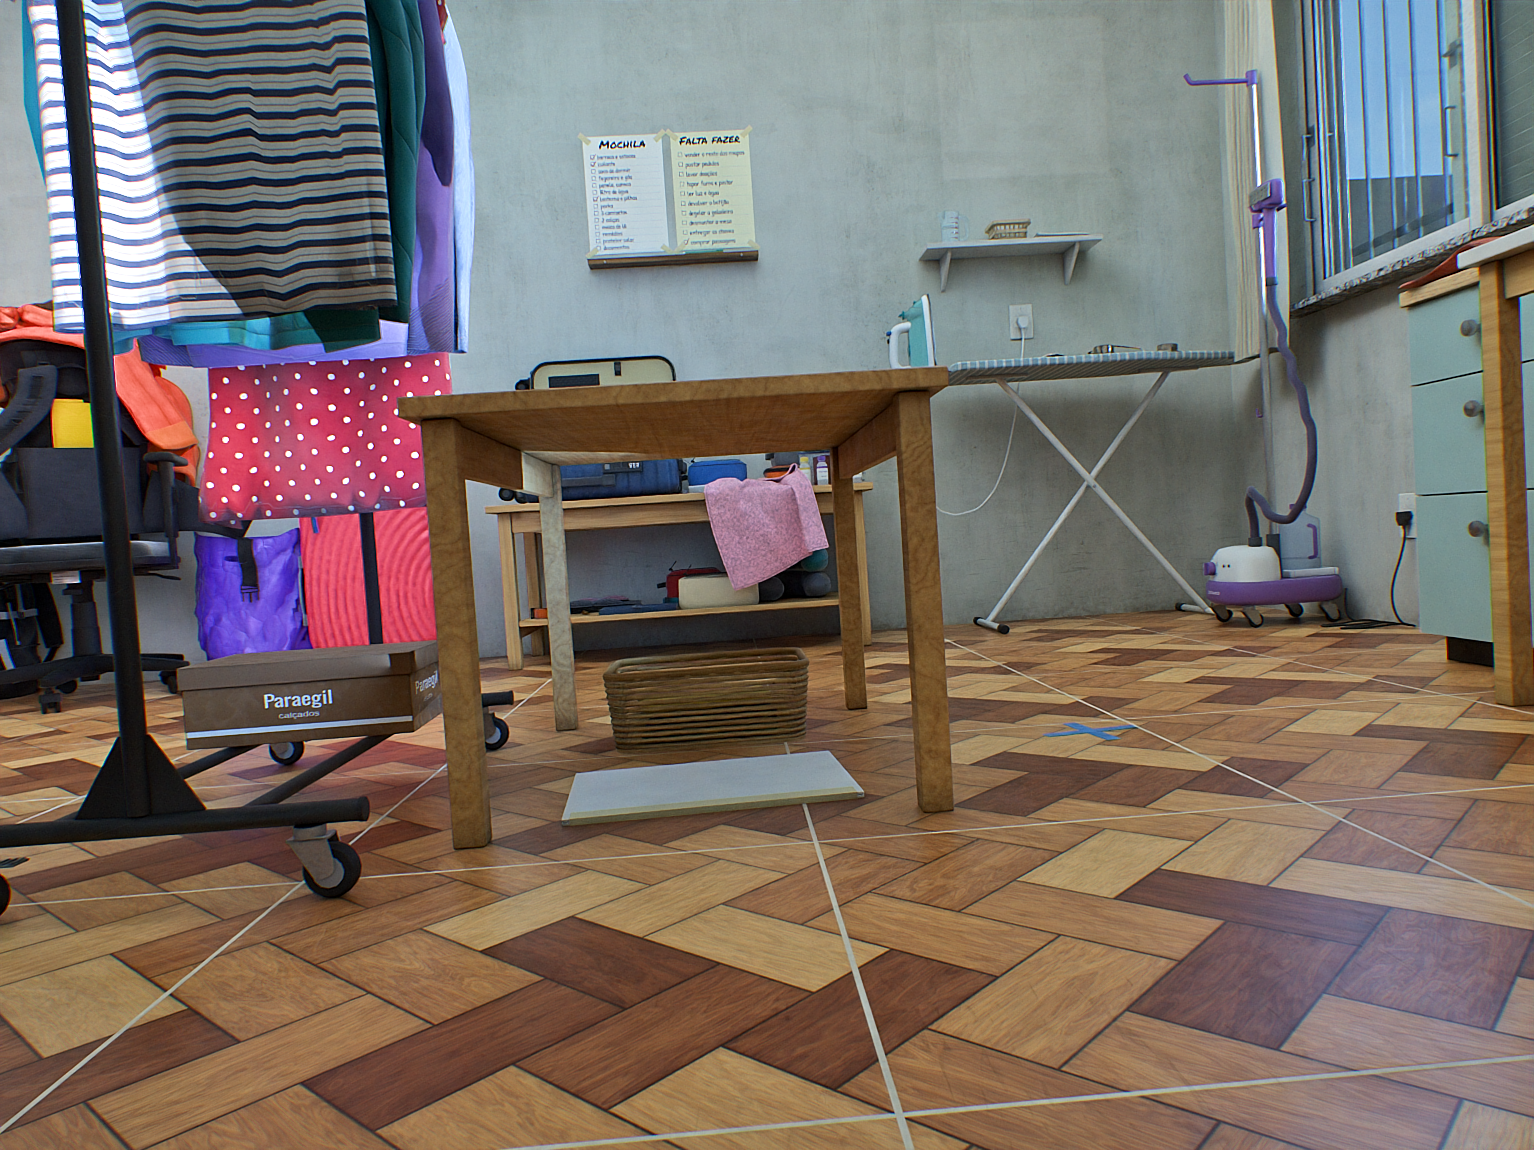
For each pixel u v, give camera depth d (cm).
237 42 136.5
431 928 102.8
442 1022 81.9
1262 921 91.2
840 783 147.2
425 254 165.4
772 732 183.1
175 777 113.2
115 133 138.5
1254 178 312.4
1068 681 230.4
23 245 356.1
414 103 144.4
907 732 185.1
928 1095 66.9
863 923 96.7
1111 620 355.3
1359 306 301.5
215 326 143.4
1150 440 377.9
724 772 158.9
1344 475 314.1
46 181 136.3
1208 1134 60.8
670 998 83.5
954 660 278.1
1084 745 165.4
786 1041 75.2
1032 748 165.7
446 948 97.3
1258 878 101.7
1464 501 210.1
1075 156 372.9
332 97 136.8
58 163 135.3
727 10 365.1
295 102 137.5
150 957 99.9
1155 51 373.0
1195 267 376.5
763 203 368.0
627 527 362.0
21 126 354.7
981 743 171.9
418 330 165.6
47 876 129.6
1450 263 208.5
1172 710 189.5
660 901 106.2
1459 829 112.5
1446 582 216.9
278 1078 74.6
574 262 365.5
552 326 365.9
